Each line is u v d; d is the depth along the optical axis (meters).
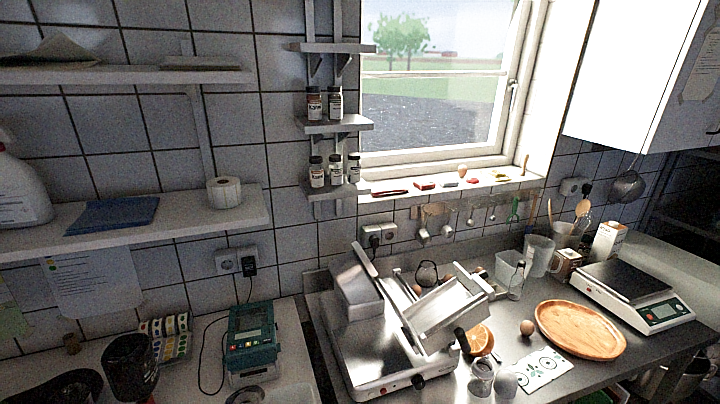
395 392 0.935
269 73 0.955
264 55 0.932
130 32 0.816
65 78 0.608
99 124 0.867
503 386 0.916
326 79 1.015
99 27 0.795
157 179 0.965
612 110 1.233
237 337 0.940
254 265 1.091
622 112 1.203
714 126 1.220
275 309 1.220
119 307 1.075
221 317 1.181
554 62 1.407
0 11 0.732
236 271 1.114
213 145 0.979
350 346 0.977
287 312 1.207
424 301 1.030
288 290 1.275
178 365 1.004
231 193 0.873
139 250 1.027
